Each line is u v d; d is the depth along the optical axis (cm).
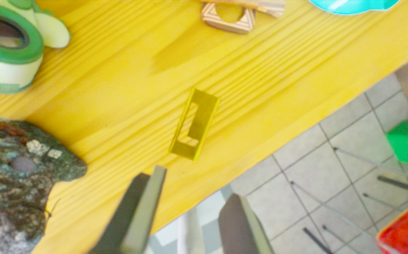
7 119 14.2
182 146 17.5
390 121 103.9
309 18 17.6
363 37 18.3
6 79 11.6
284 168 100.3
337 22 17.9
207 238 67.5
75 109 16.3
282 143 18.6
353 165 104.3
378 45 18.6
